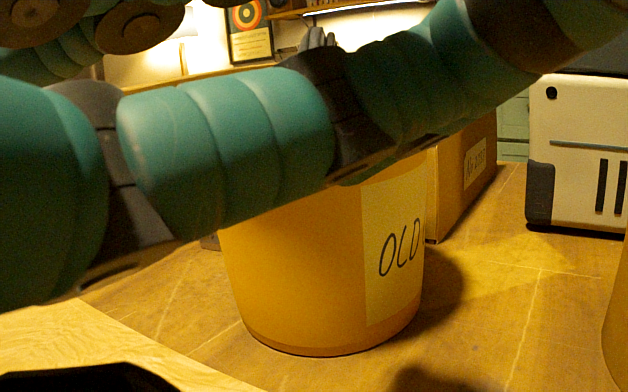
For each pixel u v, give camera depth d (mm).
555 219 199
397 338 146
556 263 175
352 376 130
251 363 142
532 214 206
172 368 140
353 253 125
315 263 125
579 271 164
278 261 128
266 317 141
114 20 53
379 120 50
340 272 127
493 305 155
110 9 51
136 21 56
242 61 2698
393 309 141
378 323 139
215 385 130
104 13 51
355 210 120
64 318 175
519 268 178
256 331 151
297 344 140
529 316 143
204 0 60
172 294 195
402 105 50
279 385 130
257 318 145
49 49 52
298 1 2199
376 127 51
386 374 129
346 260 125
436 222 209
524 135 1427
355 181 87
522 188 278
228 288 196
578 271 164
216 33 2757
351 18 2202
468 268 186
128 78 2575
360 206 120
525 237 206
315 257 124
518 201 256
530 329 136
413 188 131
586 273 161
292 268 127
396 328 146
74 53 55
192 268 220
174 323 170
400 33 53
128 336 160
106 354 148
